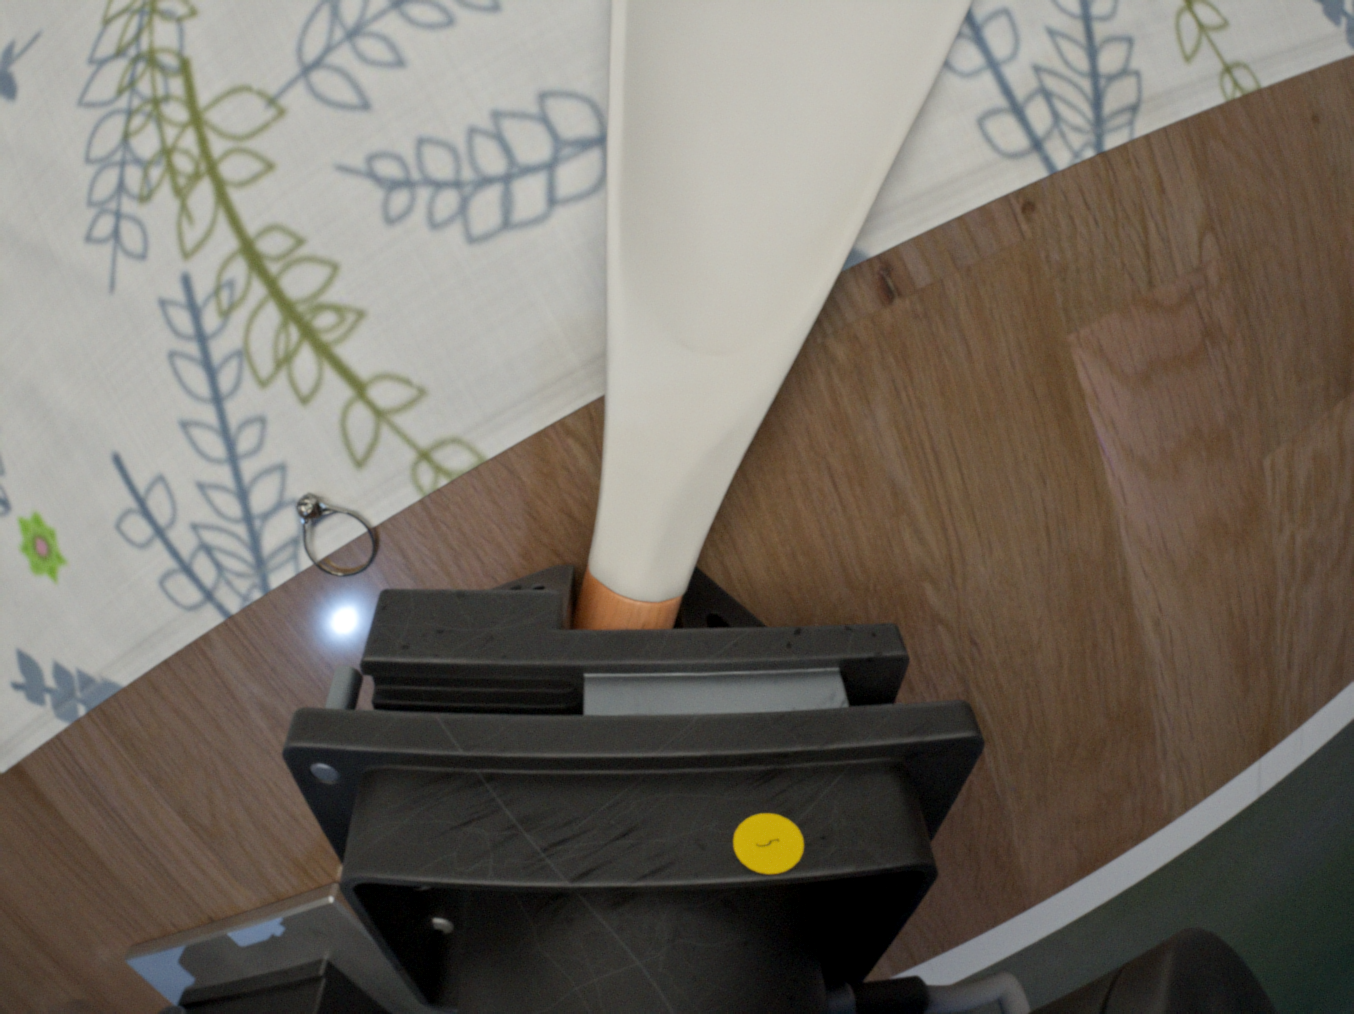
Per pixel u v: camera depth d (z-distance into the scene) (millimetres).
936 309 179
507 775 106
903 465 192
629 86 142
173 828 219
